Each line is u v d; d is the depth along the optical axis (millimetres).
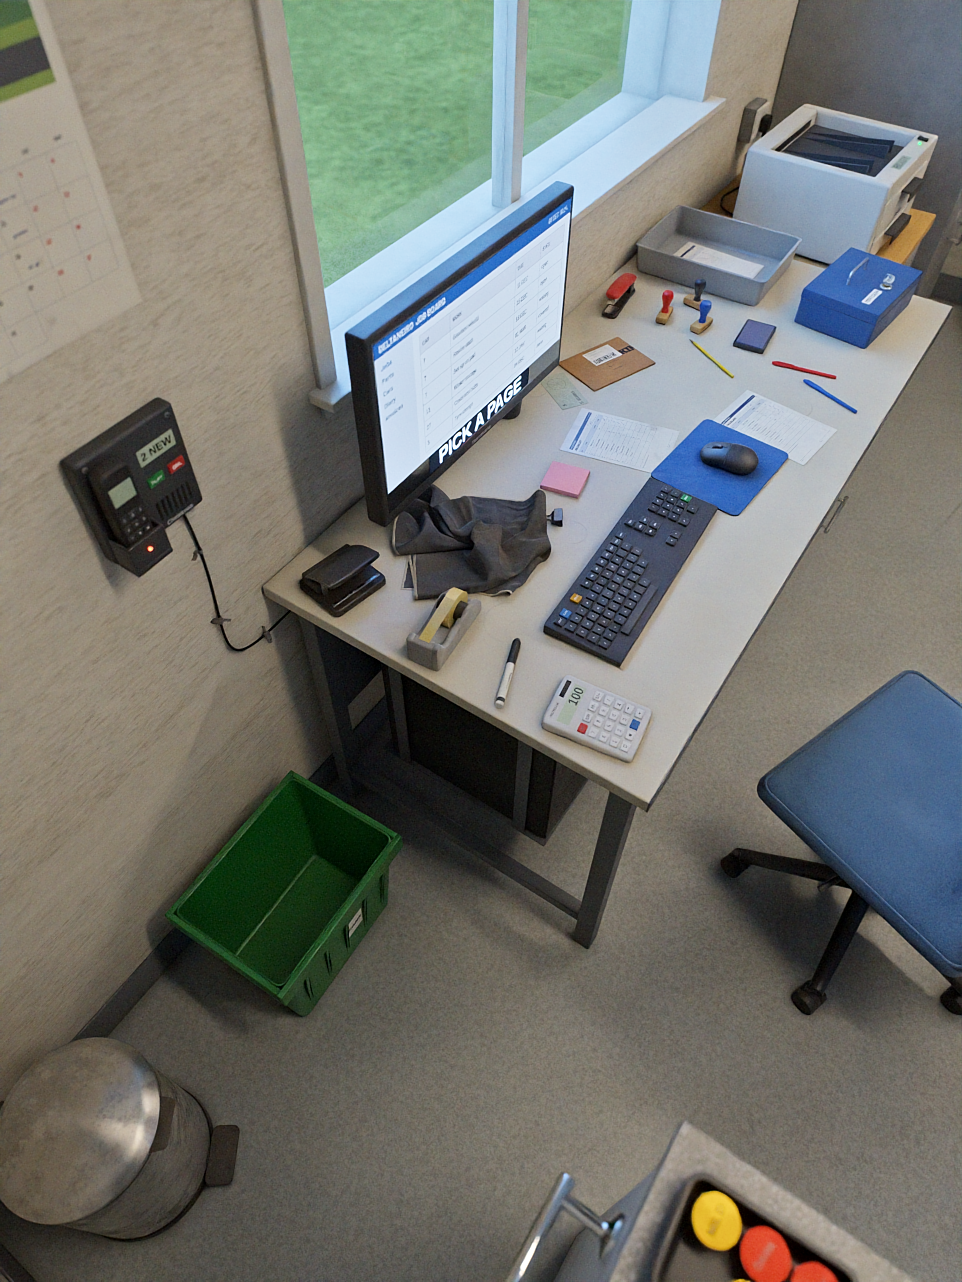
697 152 2253
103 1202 1235
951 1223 1521
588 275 2028
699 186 2373
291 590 1469
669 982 1779
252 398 1256
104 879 1476
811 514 1591
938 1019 1735
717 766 2102
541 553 1497
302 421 1376
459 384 1331
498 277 1287
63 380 982
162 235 1006
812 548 2574
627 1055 1692
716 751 2129
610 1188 1552
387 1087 1655
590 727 1277
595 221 1934
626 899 1891
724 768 2099
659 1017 1736
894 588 2473
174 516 1189
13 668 1106
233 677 1532
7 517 1000
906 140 2245
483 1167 1572
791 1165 1575
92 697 1252
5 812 1208
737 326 1988
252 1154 1584
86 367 999
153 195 973
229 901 1712
